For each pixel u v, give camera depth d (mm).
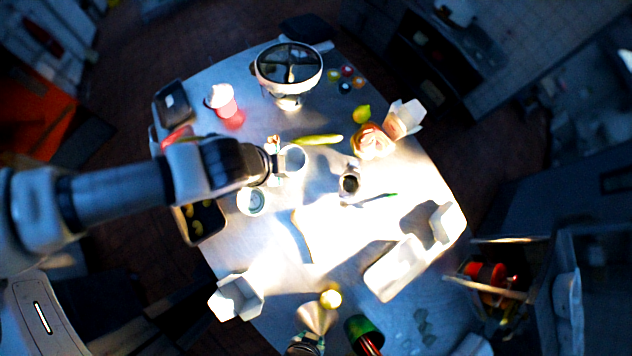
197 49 1788
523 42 827
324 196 602
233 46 1841
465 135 1888
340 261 547
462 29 1092
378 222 598
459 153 1787
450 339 467
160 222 1212
